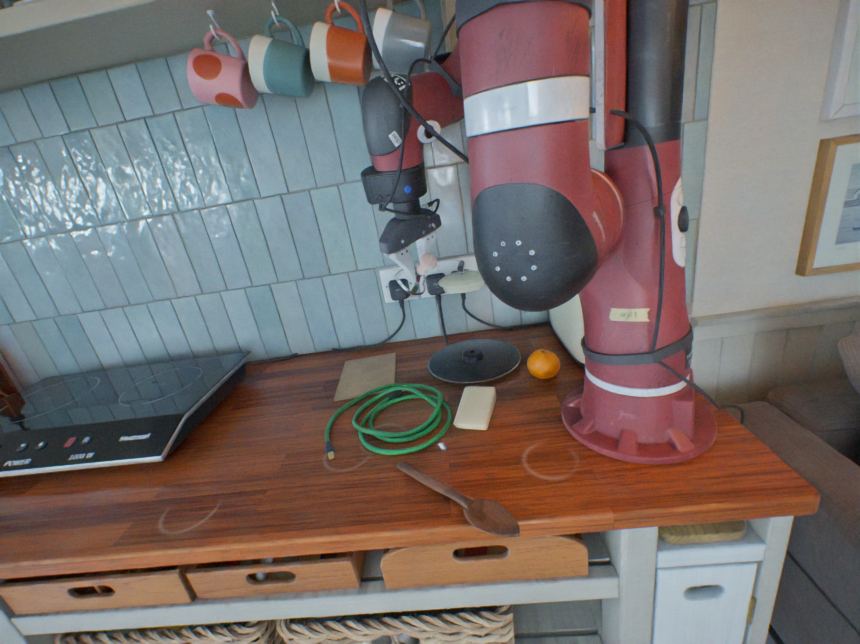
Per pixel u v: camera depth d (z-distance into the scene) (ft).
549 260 1.177
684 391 1.779
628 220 1.591
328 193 3.019
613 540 1.763
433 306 3.314
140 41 2.463
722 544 1.665
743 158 2.818
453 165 2.905
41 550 1.860
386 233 2.289
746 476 1.603
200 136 2.910
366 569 1.983
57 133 2.945
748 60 2.606
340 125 2.841
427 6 2.562
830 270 2.987
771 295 3.169
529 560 1.757
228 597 1.965
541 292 1.244
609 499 1.608
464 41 1.068
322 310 3.367
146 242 3.222
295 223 3.110
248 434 2.486
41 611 2.048
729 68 2.627
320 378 3.044
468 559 1.785
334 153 2.910
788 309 3.119
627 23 1.371
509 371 2.598
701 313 3.249
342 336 3.454
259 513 1.851
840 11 2.472
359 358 3.267
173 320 3.464
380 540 1.649
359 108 2.795
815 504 1.481
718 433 1.844
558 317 2.767
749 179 2.867
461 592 1.824
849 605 2.270
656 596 1.785
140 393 2.806
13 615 2.072
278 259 3.224
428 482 1.801
